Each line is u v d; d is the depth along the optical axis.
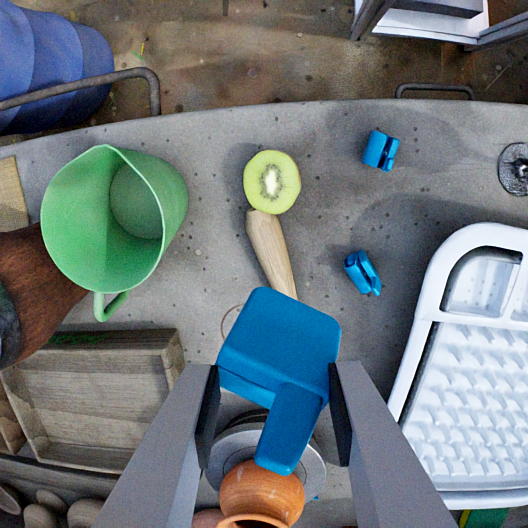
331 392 0.113
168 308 0.495
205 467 0.094
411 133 0.404
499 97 1.113
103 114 1.260
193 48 1.170
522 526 0.600
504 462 0.482
